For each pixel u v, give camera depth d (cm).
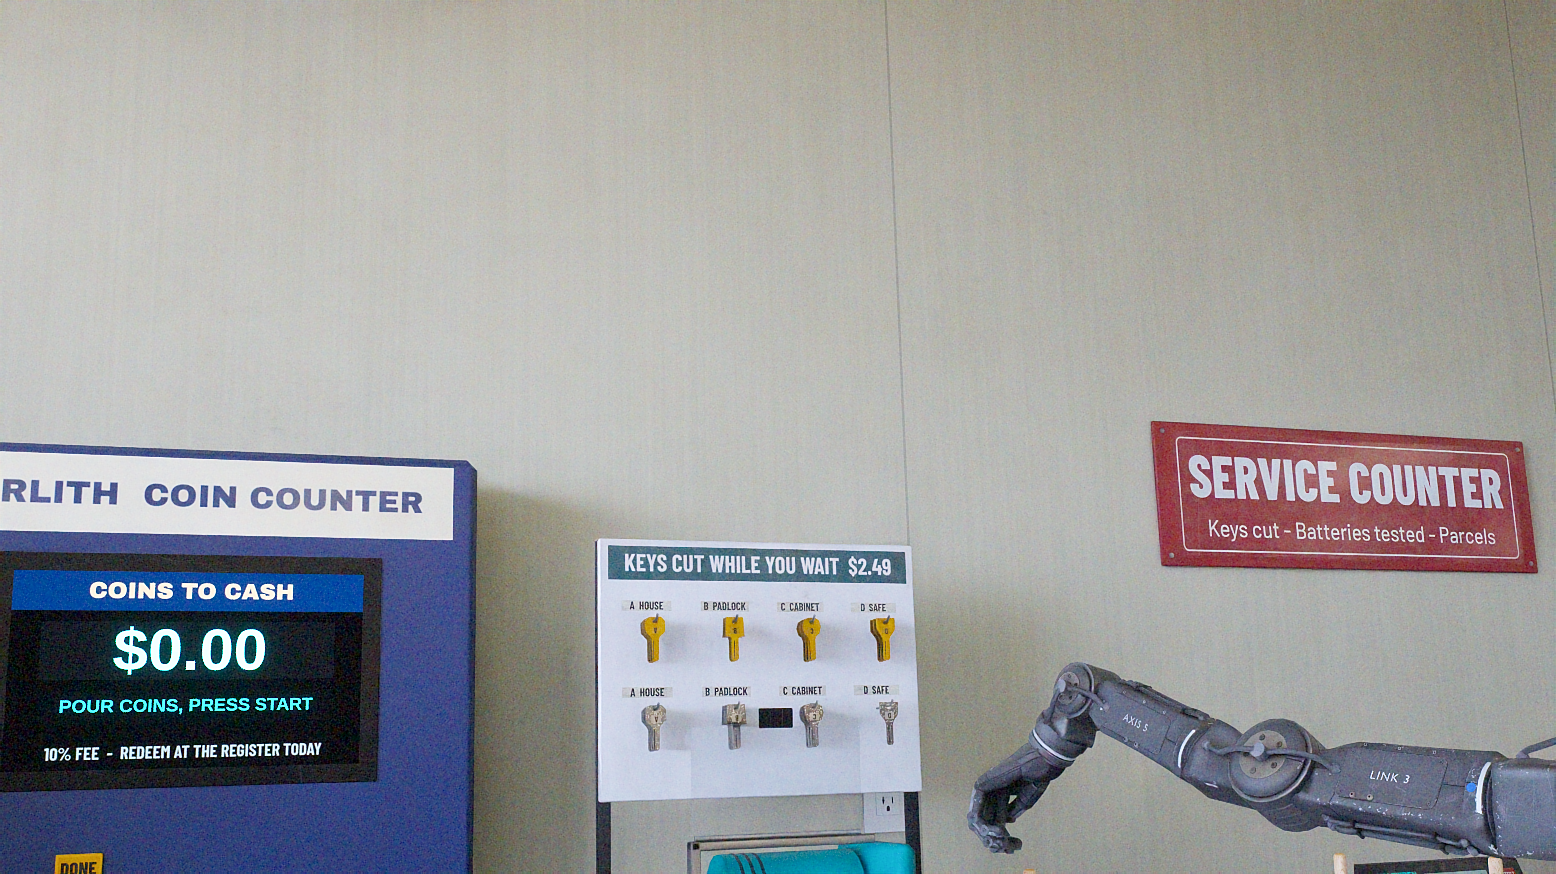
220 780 171.7
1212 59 259.9
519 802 198.4
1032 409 235.1
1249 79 261.7
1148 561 236.9
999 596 227.2
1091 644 230.9
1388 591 251.2
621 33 223.9
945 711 220.8
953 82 241.6
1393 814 145.0
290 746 174.8
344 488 182.6
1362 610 248.7
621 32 224.0
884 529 223.0
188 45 202.5
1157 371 244.2
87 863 165.6
